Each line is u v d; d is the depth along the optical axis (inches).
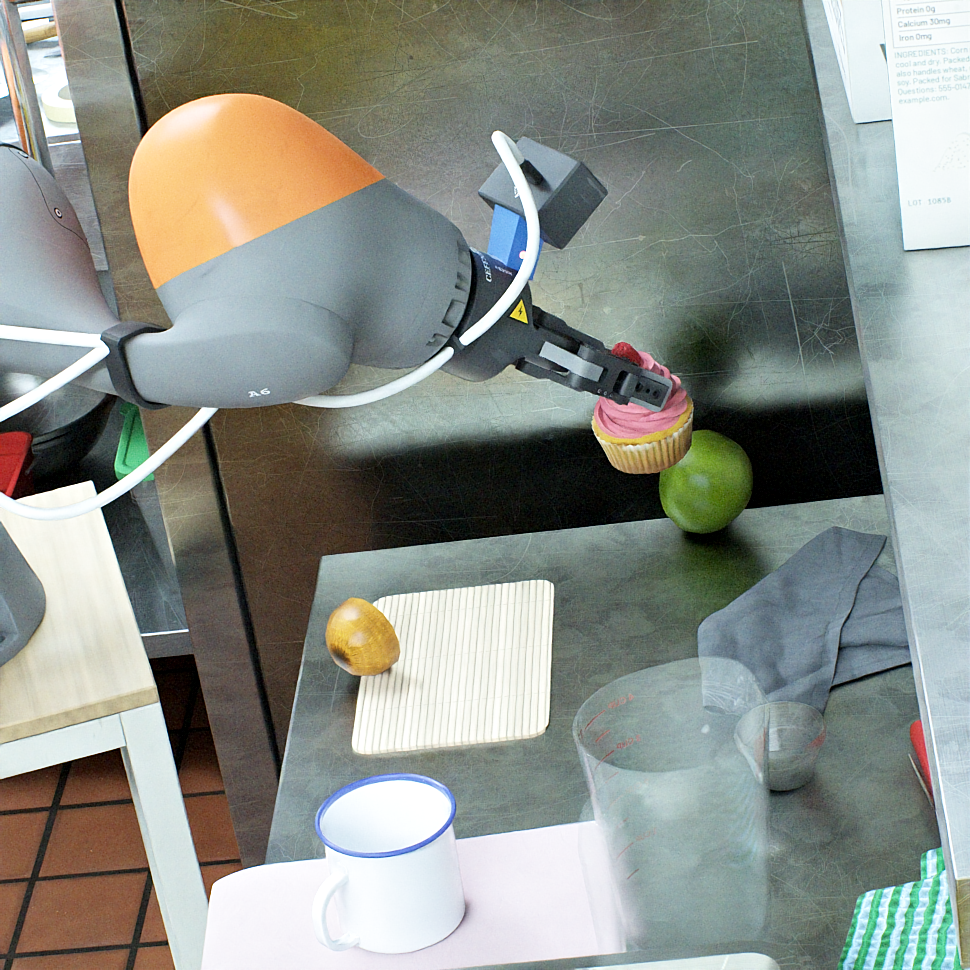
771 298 85.33
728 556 82.46
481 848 71.31
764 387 86.71
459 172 83.87
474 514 89.18
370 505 89.19
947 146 48.68
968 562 40.19
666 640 78.92
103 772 143.82
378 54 82.26
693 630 79.17
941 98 48.28
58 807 141.66
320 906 66.70
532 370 68.49
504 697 77.37
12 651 88.38
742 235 84.42
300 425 87.98
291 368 62.25
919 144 48.73
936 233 49.49
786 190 83.69
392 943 67.59
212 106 62.16
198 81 82.87
